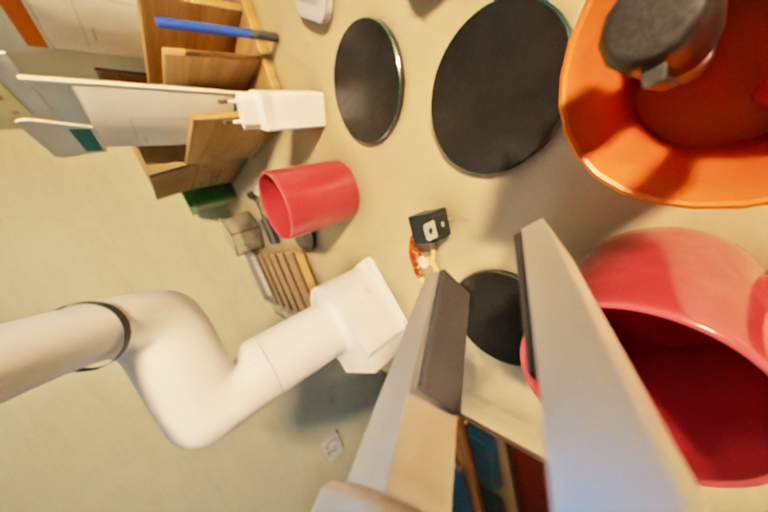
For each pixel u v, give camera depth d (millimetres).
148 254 810
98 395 756
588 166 86
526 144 172
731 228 128
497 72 168
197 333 263
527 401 267
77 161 707
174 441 252
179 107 331
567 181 170
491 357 280
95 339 185
